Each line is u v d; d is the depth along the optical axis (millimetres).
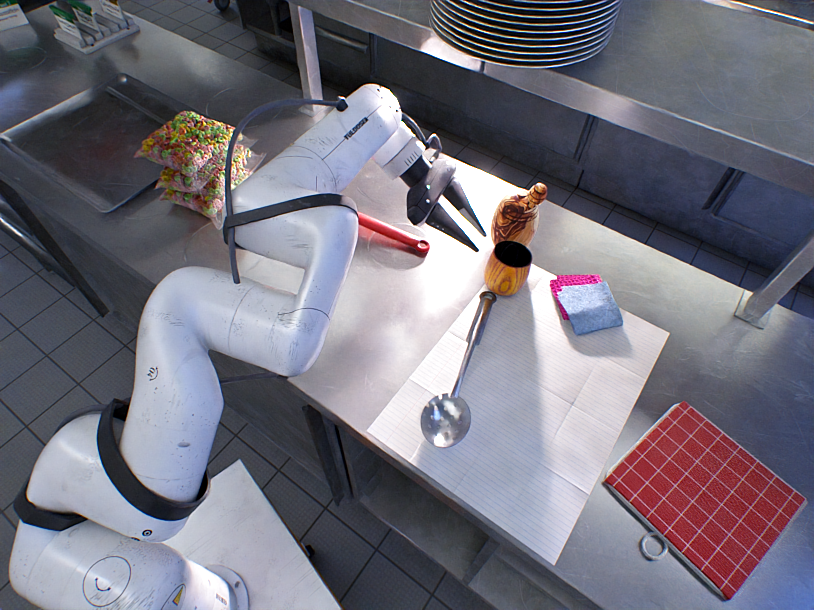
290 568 774
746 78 685
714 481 735
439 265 988
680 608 651
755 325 906
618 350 876
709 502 718
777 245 2026
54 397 1803
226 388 1388
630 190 2307
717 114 636
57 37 1485
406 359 865
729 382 841
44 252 1695
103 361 1889
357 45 2587
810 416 806
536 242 1025
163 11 3512
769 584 668
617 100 666
